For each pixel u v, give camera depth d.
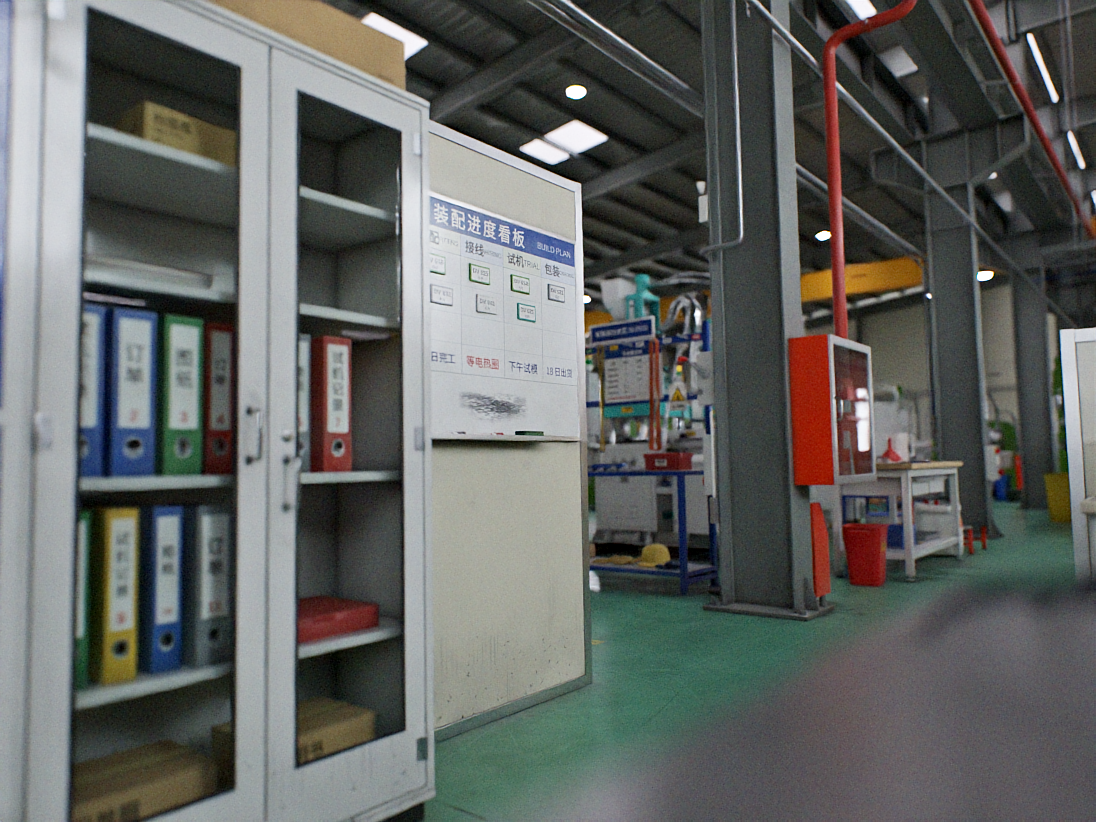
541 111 15.539
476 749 2.387
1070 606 0.561
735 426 4.687
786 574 4.450
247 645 1.565
